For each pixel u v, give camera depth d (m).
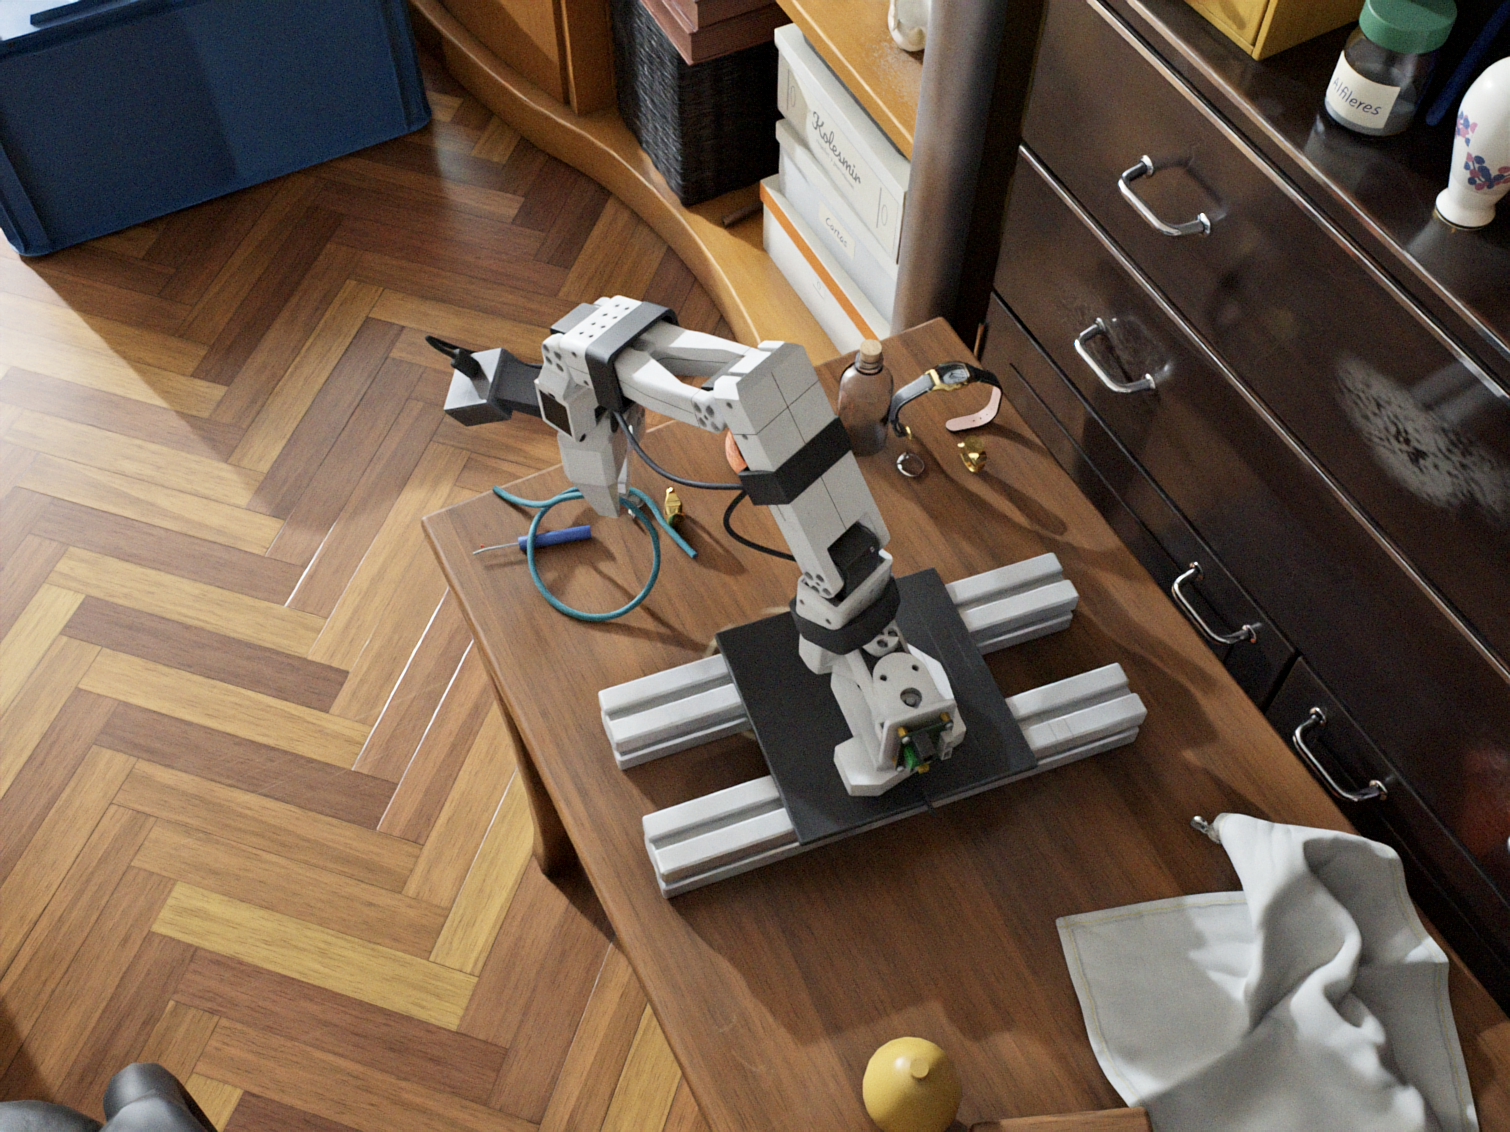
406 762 1.617
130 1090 0.798
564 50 2.027
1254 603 1.116
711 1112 0.867
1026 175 1.174
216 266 2.033
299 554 1.769
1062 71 1.079
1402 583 0.956
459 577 1.073
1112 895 0.940
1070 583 1.023
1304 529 1.025
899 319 1.367
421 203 2.104
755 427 0.803
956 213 1.251
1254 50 0.937
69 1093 1.423
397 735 1.635
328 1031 1.456
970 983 0.909
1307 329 0.946
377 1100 1.420
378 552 1.771
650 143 2.012
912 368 1.186
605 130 2.078
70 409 1.892
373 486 1.826
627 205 2.104
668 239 2.046
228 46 1.955
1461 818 0.992
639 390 0.866
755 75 1.873
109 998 1.474
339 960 1.495
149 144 2.002
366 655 1.692
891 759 0.901
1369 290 0.885
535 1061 1.440
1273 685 1.132
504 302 1.999
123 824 1.577
